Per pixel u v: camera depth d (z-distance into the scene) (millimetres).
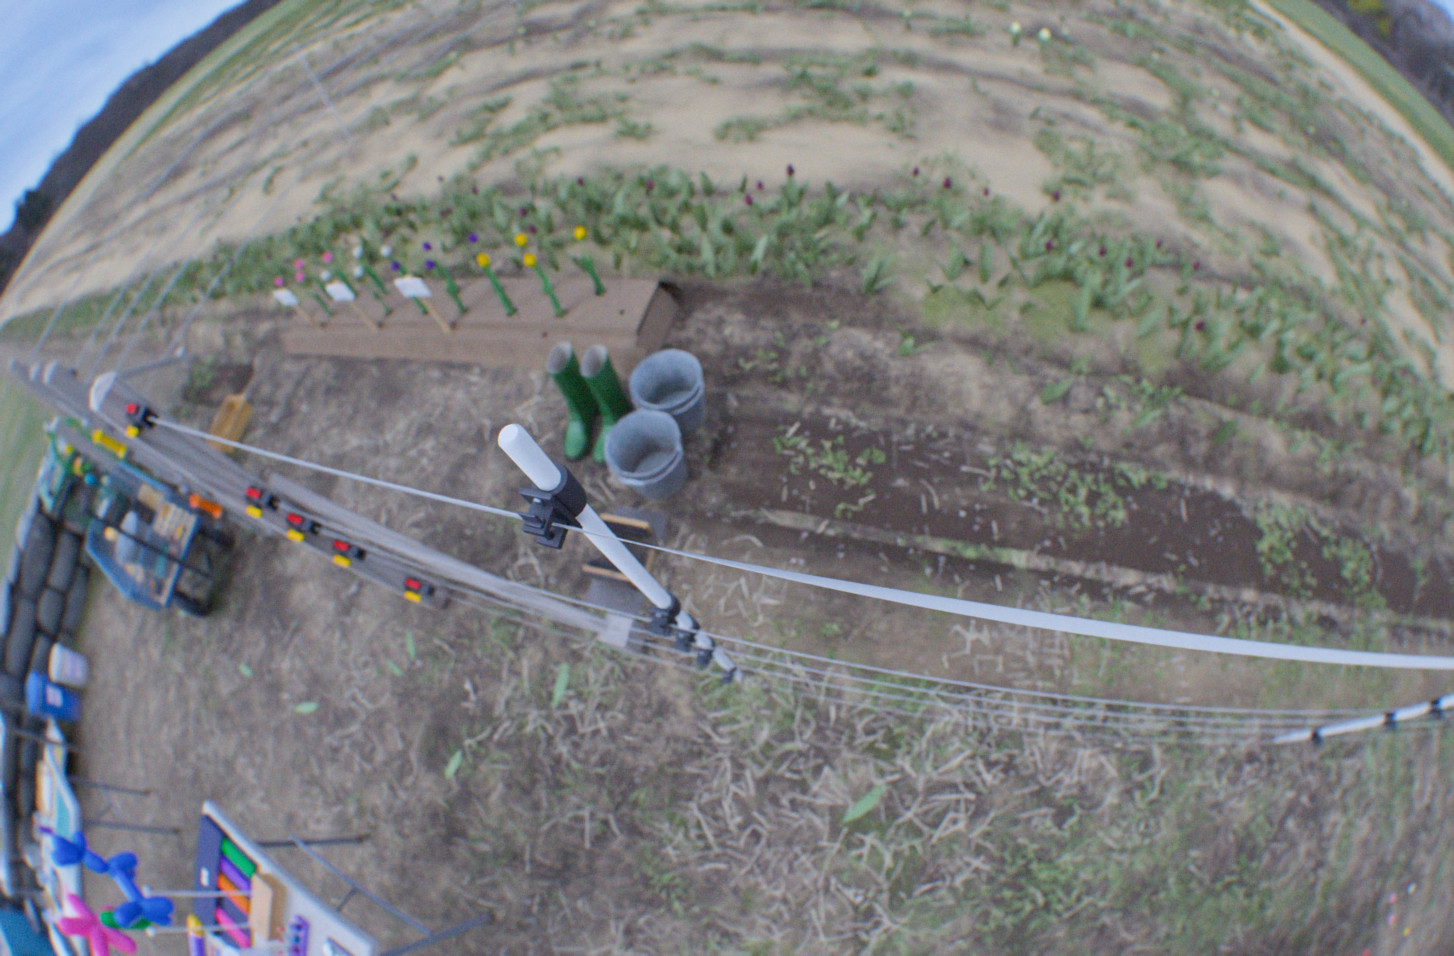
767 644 1745
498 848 1537
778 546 1822
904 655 1648
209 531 2031
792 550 1806
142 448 1356
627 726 1690
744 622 1755
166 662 1975
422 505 2151
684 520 1977
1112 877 1244
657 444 2061
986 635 1594
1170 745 1393
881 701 1632
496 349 2366
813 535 1880
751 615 1746
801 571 1764
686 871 1467
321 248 3035
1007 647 1570
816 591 1728
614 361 2248
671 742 1654
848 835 1465
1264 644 356
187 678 1920
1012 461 1834
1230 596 1558
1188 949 1031
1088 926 1184
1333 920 819
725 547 1826
